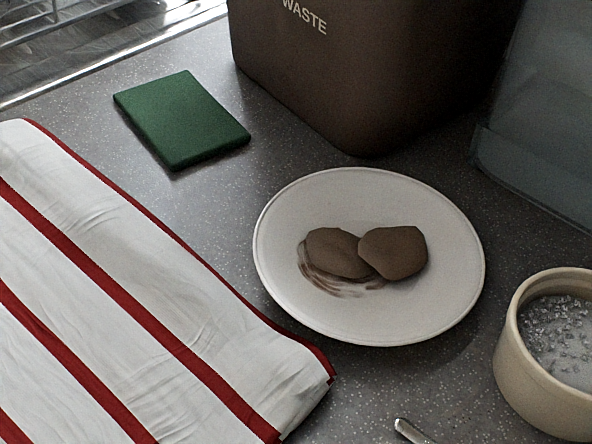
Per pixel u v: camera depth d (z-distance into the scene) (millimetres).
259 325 432
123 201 493
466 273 459
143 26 649
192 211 503
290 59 541
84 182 501
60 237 470
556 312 422
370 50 467
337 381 420
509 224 514
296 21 510
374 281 464
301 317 425
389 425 403
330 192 504
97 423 387
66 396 397
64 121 559
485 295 469
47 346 417
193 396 400
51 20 615
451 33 490
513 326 394
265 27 546
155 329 431
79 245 468
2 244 466
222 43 643
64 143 540
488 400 417
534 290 425
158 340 426
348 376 422
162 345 423
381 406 410
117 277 453
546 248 500
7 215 484
